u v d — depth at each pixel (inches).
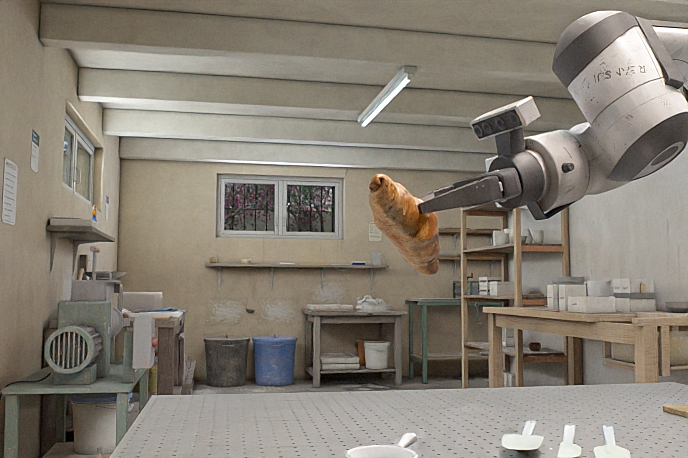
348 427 44.91
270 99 191.51
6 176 118.97
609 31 27.58
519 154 28.95
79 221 151.98
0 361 117.74
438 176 298.08
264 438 41.50
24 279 132.65
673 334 130.84
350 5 141.73
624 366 123.62
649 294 140.88
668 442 40.30
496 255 222.91
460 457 37.00
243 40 147.28
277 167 283.90
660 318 113.76
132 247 269.31
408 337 289.18
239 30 147.29
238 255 277.55
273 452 37.99
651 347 112.96
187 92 186.93
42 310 147.69
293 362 263.15
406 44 154.91
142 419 47.06
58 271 162.98
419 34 155.78
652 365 112.72
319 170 287.44
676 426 44.83
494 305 298.33
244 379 259.49
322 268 283.28
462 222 222.72
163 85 185.75
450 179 299.11
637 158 27.38
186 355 263.64
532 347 187.89
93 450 117.91
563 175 28.42
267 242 280.41
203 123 230.20
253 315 276.74
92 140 217.05
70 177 193.16
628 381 158.44
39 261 144.32
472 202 26.35
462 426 45.30
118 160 265.40
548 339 196.84
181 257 272.86
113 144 250.72
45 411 146.60
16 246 126.64
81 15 140.71
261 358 258.56
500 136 29.49
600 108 27.79
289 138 235.81
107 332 109.25
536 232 189.57
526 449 36.17
